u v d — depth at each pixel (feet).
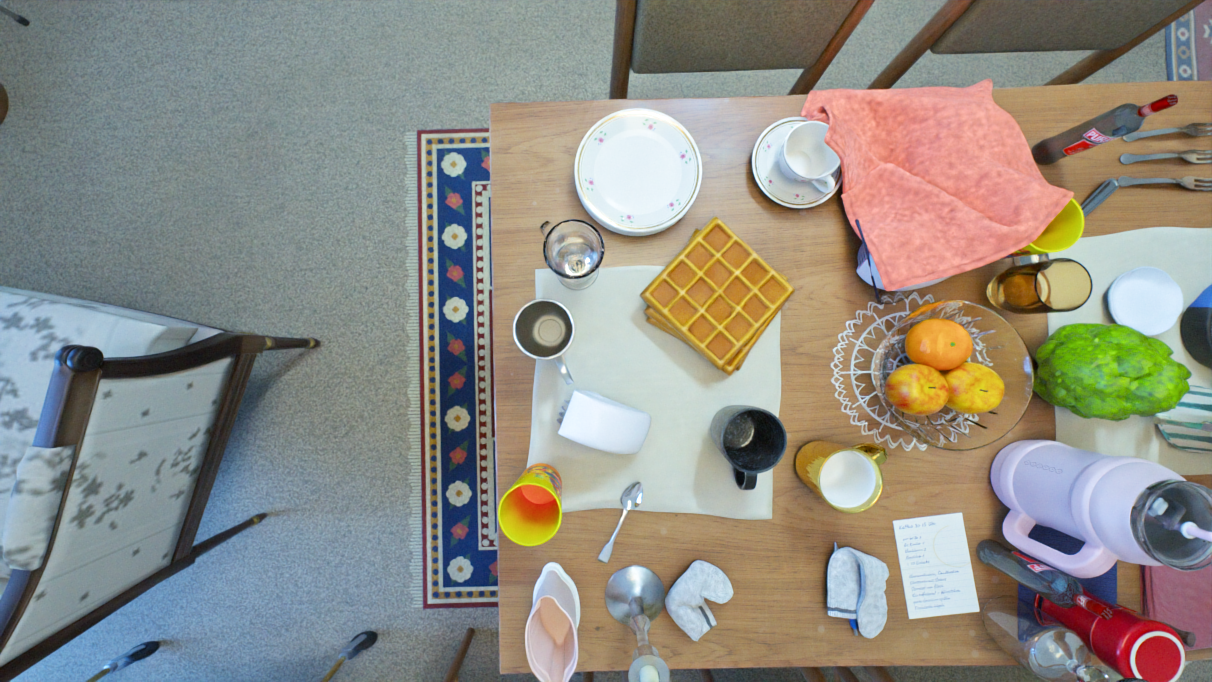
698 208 2.367
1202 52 4.924
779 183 2.327
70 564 2.888
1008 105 2.383
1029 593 2.285
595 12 4.986
